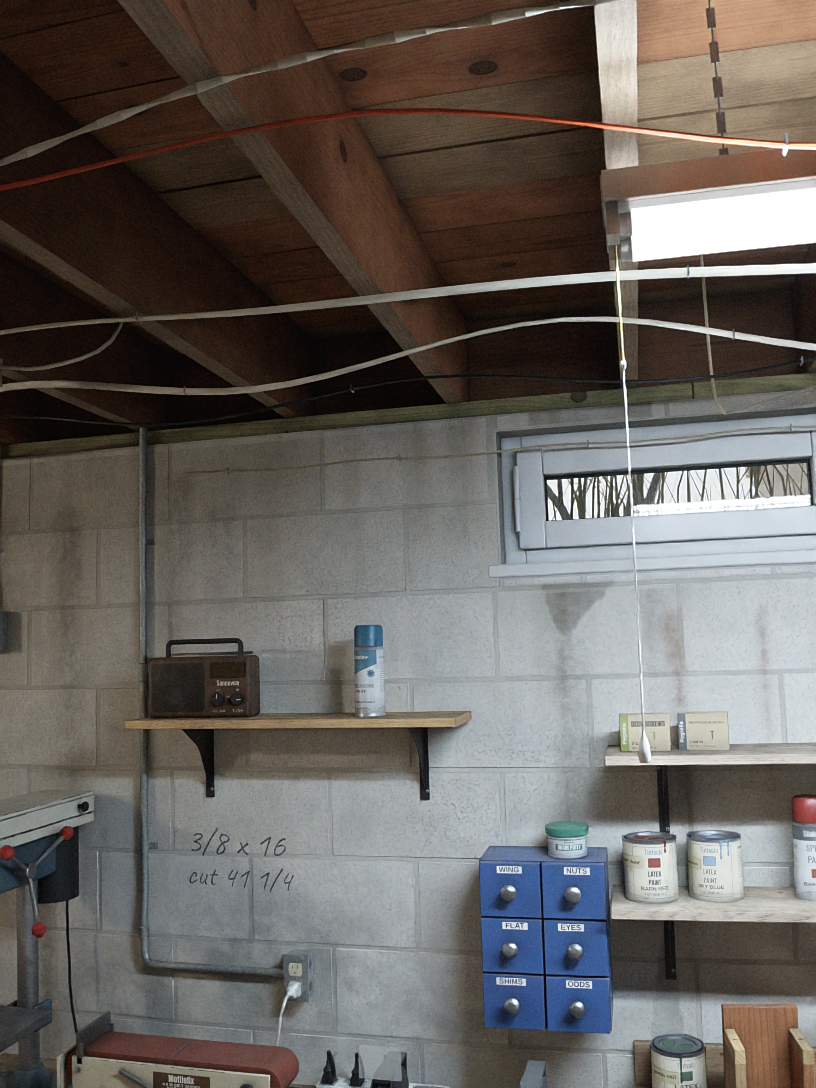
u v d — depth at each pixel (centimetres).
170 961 223.0
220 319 188.7
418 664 217.9
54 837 217.3
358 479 225.8
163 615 234.3
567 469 218.9
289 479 229.9
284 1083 173.9
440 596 218.3
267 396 213.0
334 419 229.9
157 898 227.4
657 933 199.7
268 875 221.0
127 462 241.0
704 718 190.6
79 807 223.0
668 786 202.3
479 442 219.8
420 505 221.8
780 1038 174.0
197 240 179.9
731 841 186.4
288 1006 217.1
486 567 216.3
